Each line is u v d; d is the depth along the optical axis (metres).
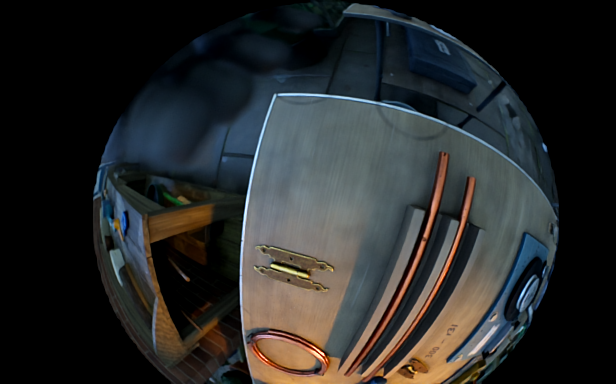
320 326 0.202
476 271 0.154
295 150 0.172
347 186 0.169
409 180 0.157
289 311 0.207
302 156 0.172
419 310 0.144
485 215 0.144
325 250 0.183
